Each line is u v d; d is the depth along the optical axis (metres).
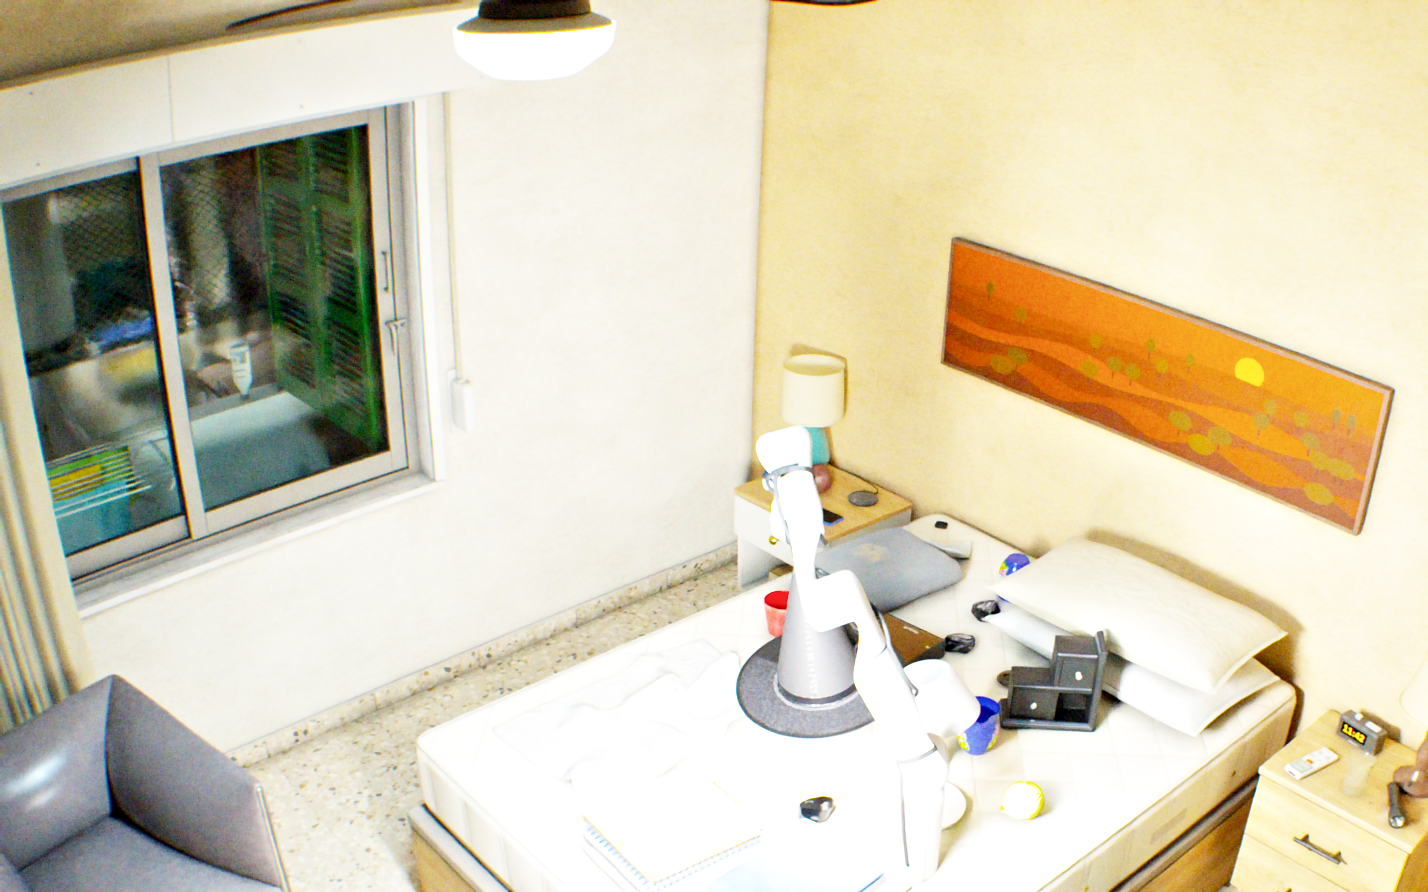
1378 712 3.514
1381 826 3.172
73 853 2.705
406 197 3.530
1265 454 3.464
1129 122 3.415
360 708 4.063
